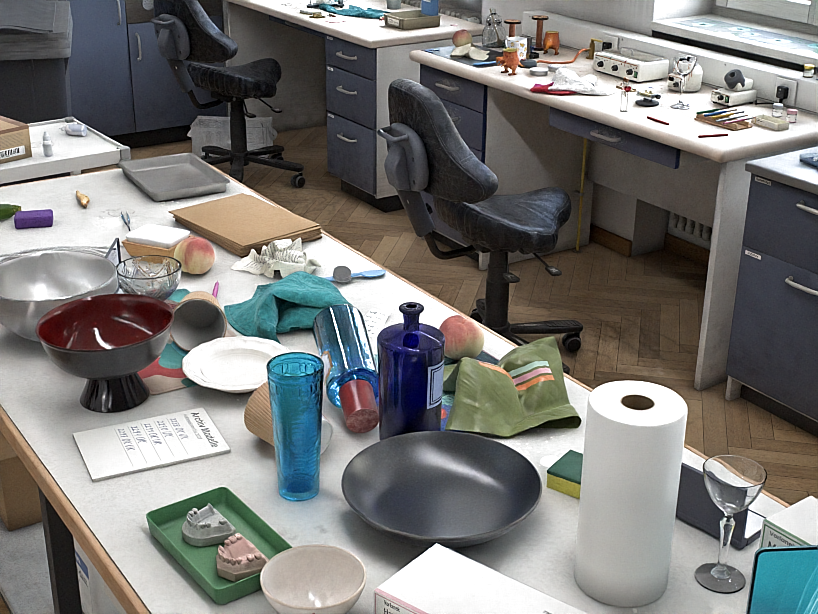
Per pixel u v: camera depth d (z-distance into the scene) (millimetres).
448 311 2341
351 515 1683
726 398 3852
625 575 1480
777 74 4043
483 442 1776
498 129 4646
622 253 5035
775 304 3572
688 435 3637
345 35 5285
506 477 1731
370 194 5575
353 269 2538
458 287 4690
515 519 1628
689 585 1544
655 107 4021
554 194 3890
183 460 1807
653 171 4667
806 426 3661
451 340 2100
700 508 1645
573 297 4611
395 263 4918
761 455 3533
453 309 2350
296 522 1666
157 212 2859
